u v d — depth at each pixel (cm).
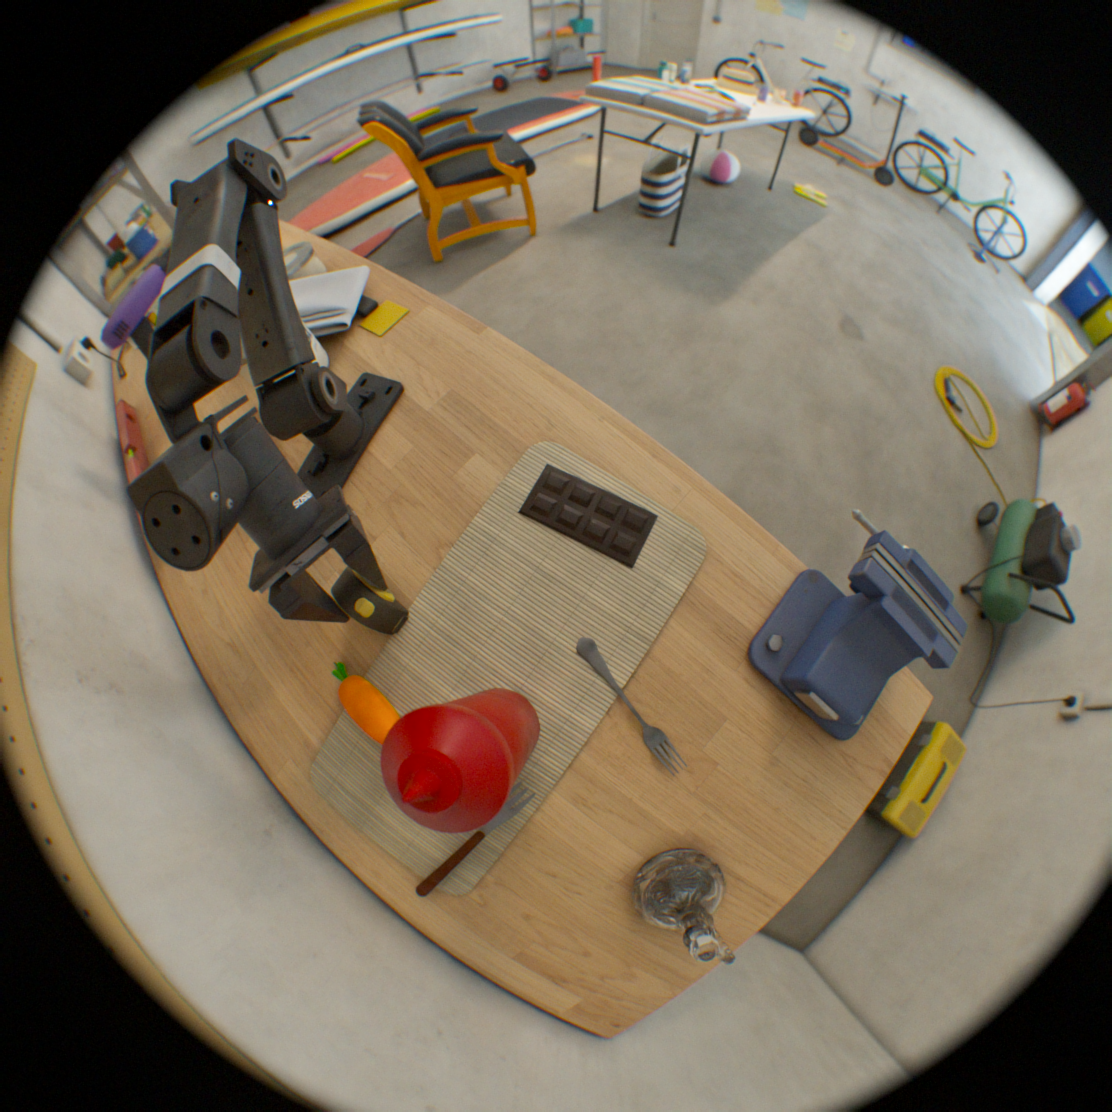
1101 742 48.0
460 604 42.4
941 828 95.6
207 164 137.1
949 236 207.6
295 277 49.4
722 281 167.3
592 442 46.9
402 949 30.0
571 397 48.3
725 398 150.7
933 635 29.5
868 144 232.8
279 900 24.2
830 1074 25.1
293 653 41.3
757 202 189.7
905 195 221.3
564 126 219.0
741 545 44.2
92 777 14.6
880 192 214.8
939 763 101.3
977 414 155.1
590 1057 25.4
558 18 198.2
